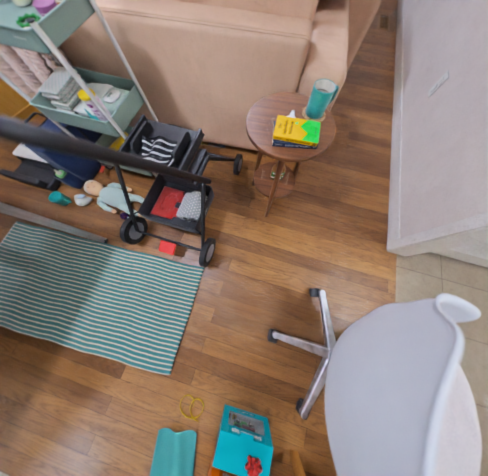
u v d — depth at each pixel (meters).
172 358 0.900
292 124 0.613
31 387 0.866
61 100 0.811
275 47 0.708
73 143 0.211
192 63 0.821
